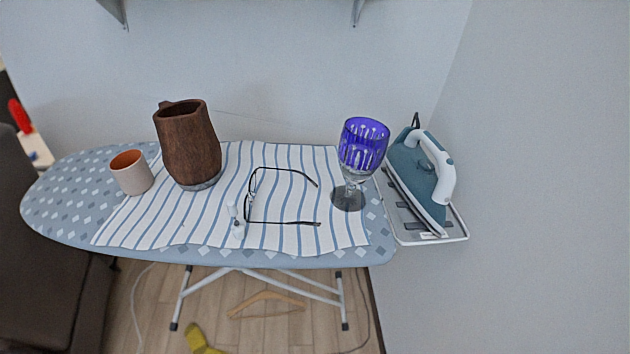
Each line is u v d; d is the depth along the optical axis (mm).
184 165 375
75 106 495
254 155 557
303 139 699
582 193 228
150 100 543
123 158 395
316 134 690
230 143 586
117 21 376
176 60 482
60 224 307
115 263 938
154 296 957
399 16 463
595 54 183
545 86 285
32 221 288
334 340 953
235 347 866
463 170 526
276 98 596
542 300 273
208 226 380
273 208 434
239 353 848
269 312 1022
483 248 440
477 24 427
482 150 458
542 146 303
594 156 208
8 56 303
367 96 614
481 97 452
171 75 506
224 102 585
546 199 295
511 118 371
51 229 292
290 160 559
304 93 594
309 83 575
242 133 662
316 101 613
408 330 723
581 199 229
